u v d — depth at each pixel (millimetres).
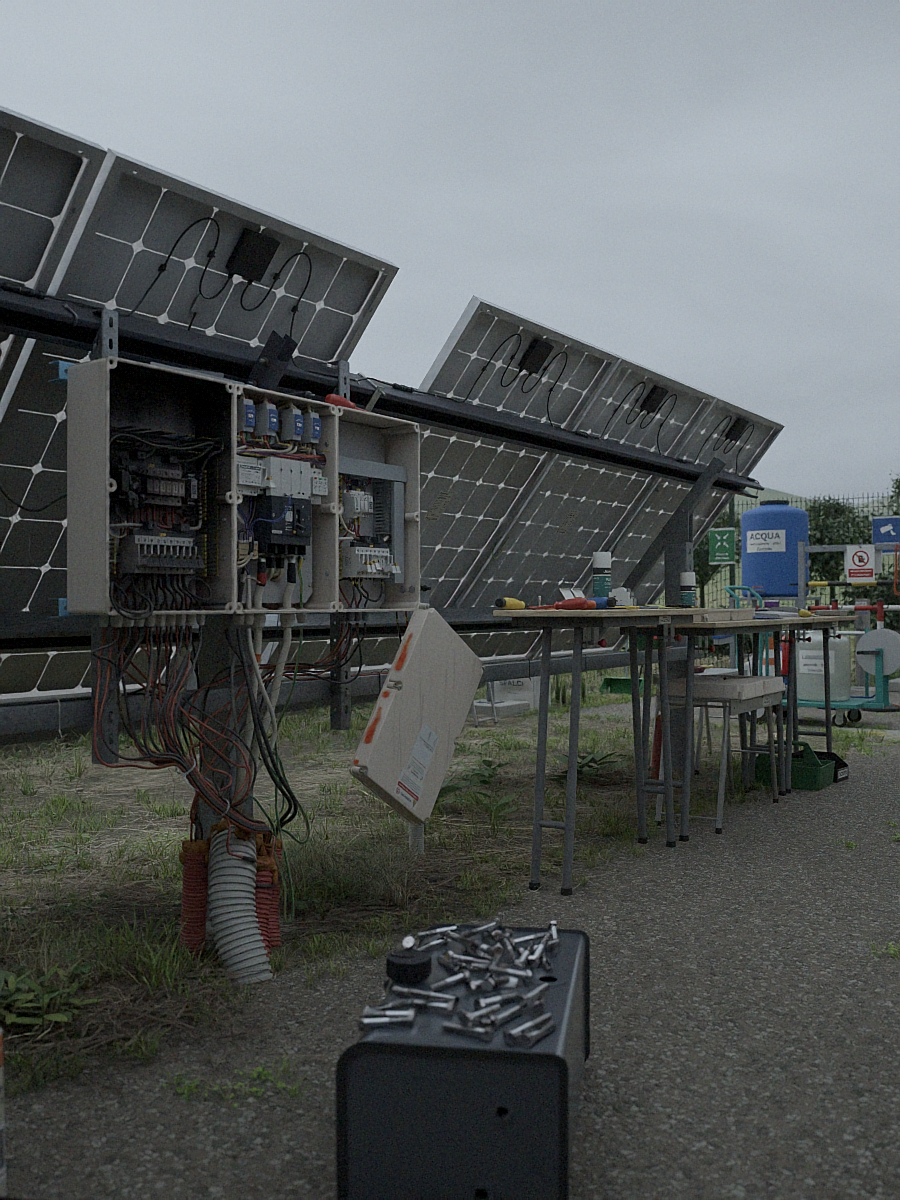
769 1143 1699
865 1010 2257
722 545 11993
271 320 2954
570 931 2001
